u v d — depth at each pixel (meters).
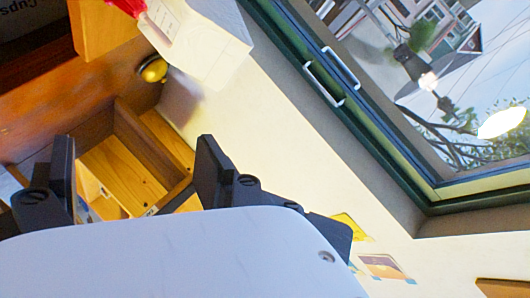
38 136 0.881
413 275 0.971
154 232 0.104
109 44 0.698
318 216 0.154
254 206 0.127
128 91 1.070
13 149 0.844
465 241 0.759
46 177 0.142
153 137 1.050
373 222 0.939
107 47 0.701
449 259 0.830
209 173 0.168
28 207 0.117
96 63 0.791
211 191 0.165
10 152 0.846
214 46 0.648
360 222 0.981
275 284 0.092
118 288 0.083
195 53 0.674
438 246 0.827
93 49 0.670
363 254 1.080
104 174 1.326
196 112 1.239
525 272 0.706
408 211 0.893
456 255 0.805
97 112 1.030
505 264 0.726
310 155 0.938
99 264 0.089
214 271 0.092
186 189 1.043
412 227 0.884
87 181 1.819
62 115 0.881
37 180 0.139
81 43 0.644
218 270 0.092
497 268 0.747
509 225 0.681
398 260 0.974
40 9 0.943
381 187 0.883
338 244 0.139
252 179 0.160
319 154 0.908
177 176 1.110
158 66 0.972
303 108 0.863
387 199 0.880
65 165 0.137
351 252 1.123
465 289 0.860
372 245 1.014
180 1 0.600
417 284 0.986
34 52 0.686
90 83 0.849
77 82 0.799
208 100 1.125
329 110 0.891
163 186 1.308
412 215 0.895
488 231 0.708
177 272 0.090
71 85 0.791
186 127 1.384
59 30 1.270
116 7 0.613
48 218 0.114
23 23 0.942
